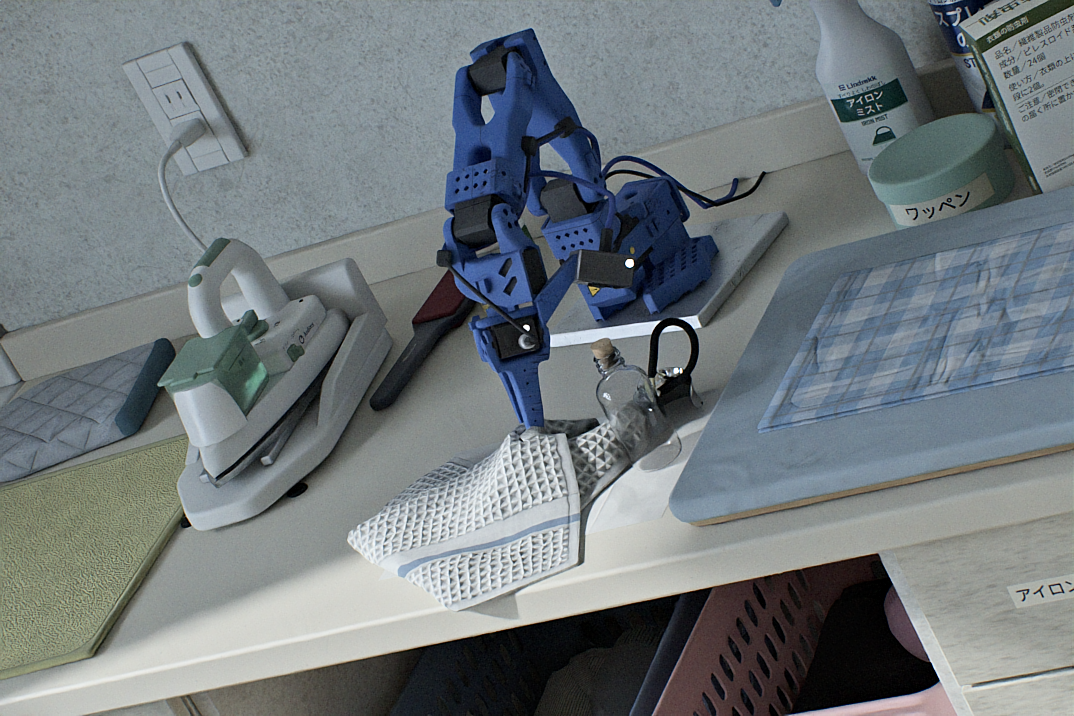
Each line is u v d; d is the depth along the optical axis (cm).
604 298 233.0
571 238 230.5
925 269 214.8
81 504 256.3
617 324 235.8
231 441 239.2
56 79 272.2
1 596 246.8
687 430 216.7
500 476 216.7
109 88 270.9
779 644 244.2
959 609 198.3
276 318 250.6
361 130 264.5
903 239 221.9
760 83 249.1
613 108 255.0
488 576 209.4
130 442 264.8
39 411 273.8
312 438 241.0
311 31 260.5
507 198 218.9
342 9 258.3
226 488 240.2
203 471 243.2
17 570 250.1
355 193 268.4
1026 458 190.6
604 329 236.3
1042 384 193.2
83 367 278.7
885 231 231.1
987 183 224.8
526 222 262.2
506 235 216.8
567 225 230.0
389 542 219.0
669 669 235.1
